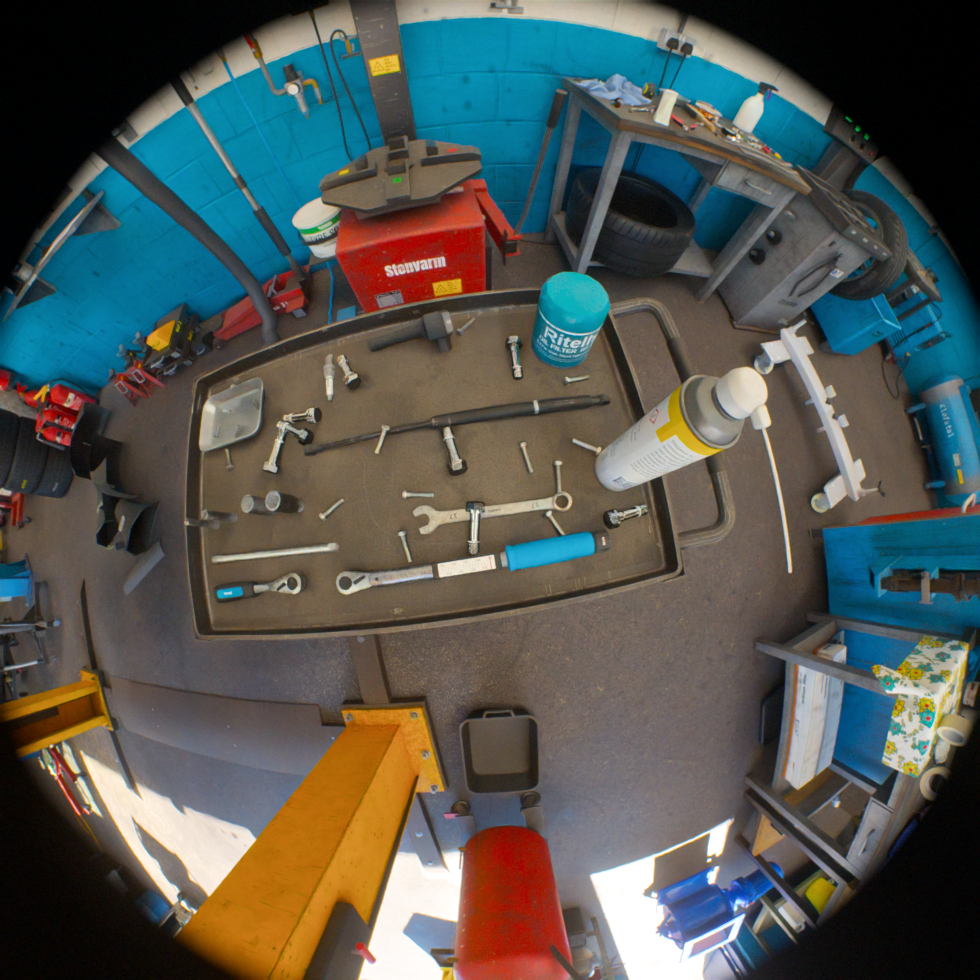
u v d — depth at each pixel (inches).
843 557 37.72
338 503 15.28
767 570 45.89
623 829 39.55
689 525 46.96
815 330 53.92
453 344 16.66
